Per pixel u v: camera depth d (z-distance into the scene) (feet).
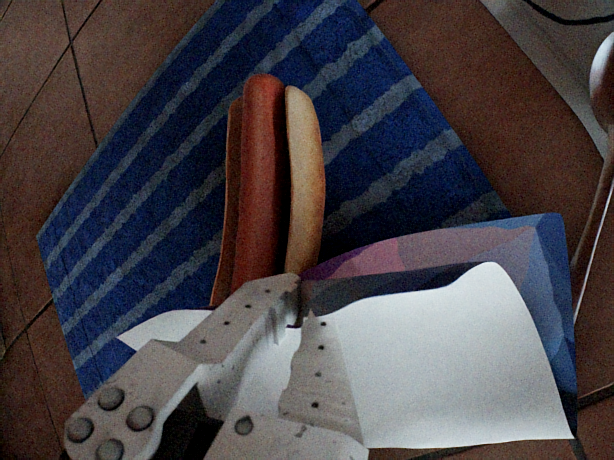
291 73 0.677
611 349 0.445
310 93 0.657
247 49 0.728
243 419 0.296
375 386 0.525
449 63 0.554
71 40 1.113
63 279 1.055
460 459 0.537
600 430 0.445
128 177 0.902
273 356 0.549
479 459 0.523
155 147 0.854
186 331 0.528
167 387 0.303
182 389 0.306
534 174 0.498
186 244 0.800
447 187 0.545
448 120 0.556
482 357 0.453
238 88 0.736
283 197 0.597
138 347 0.521
